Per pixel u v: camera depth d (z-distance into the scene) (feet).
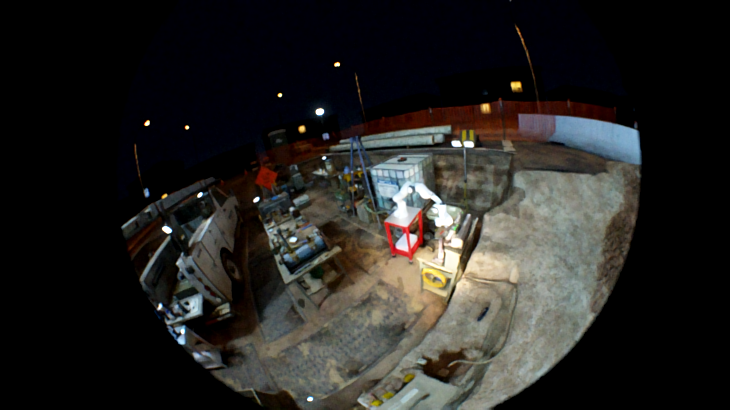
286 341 2.715
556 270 1.307
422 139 14.197
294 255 4.509
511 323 1.045
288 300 5.128
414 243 7.697
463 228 3.651
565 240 1.806
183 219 4.495
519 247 2.828
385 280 6.394
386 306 4.887
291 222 8.311
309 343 2.914
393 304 4.935
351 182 12.081
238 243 10.025
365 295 5.628
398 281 6.186
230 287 3.623
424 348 1.569
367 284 6.297
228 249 6.177
